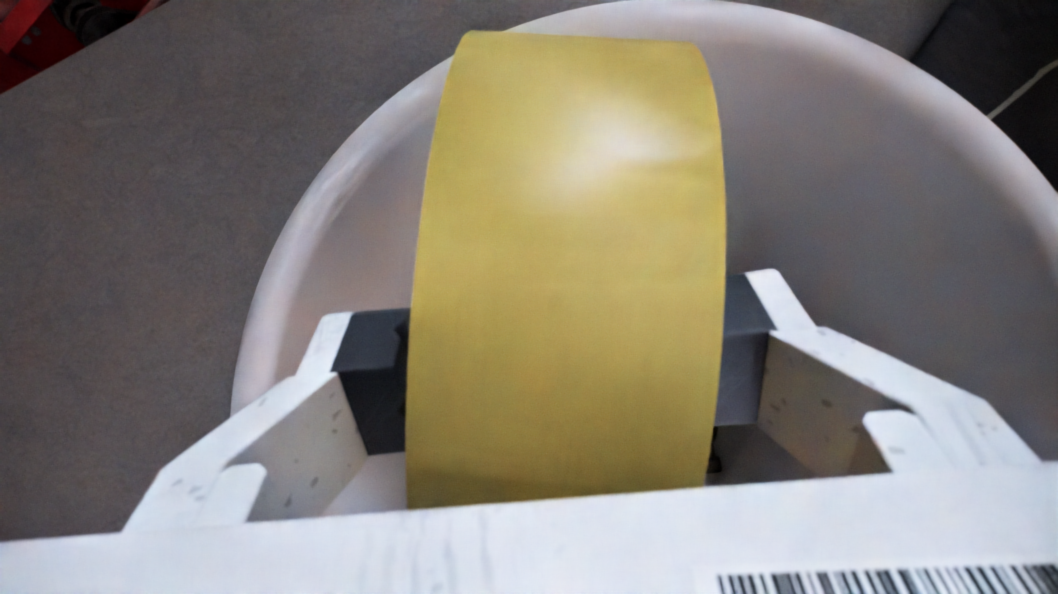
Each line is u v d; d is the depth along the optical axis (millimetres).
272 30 523
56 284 519
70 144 530
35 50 927
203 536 55
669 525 50
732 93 238
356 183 217
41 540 58
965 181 206
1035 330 206
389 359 87
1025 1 466
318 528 55
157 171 520
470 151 79
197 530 57
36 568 54
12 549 57
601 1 499
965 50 465
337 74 514
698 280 74
